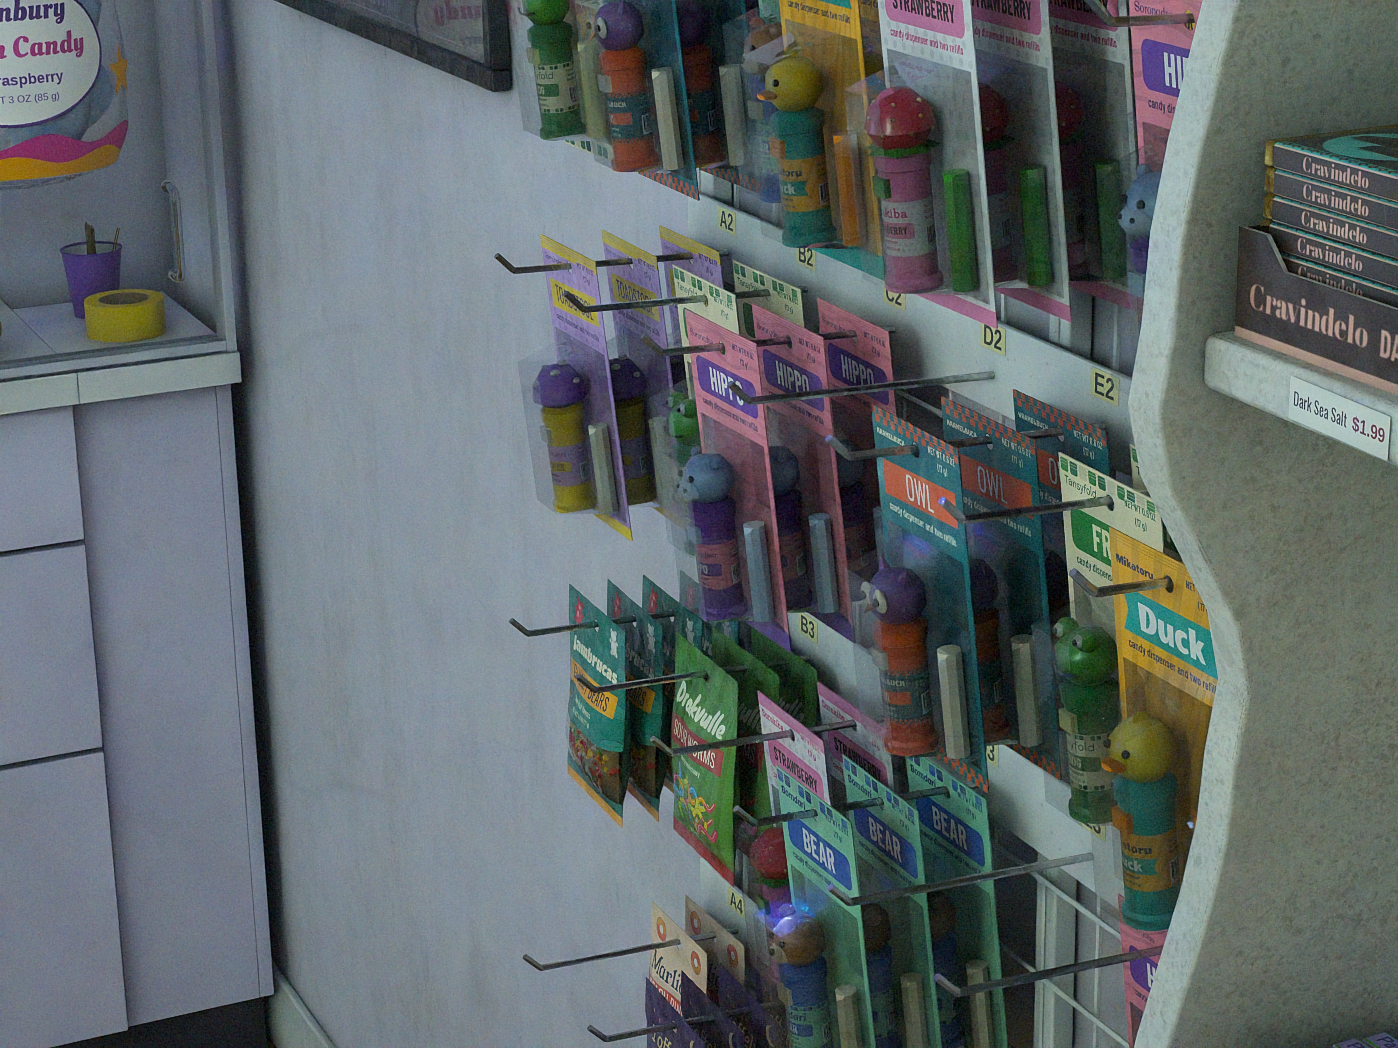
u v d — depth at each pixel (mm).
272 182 3084
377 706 3024
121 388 3183
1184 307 987
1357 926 1104
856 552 1815
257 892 3475
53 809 3313
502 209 2468
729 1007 2076
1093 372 1592
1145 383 1002
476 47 2430
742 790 1965
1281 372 955
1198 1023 1083
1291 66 978
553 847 2594
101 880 3364
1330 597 1052
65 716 3287
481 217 2517
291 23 2936
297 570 3225
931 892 1782
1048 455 1598
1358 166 923
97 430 3227
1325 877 1090
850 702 1932
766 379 1812
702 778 1950
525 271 1938
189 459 3283
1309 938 1095
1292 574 1041
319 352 3021
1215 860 1068
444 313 2644
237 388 3340
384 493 2891
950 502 1415
